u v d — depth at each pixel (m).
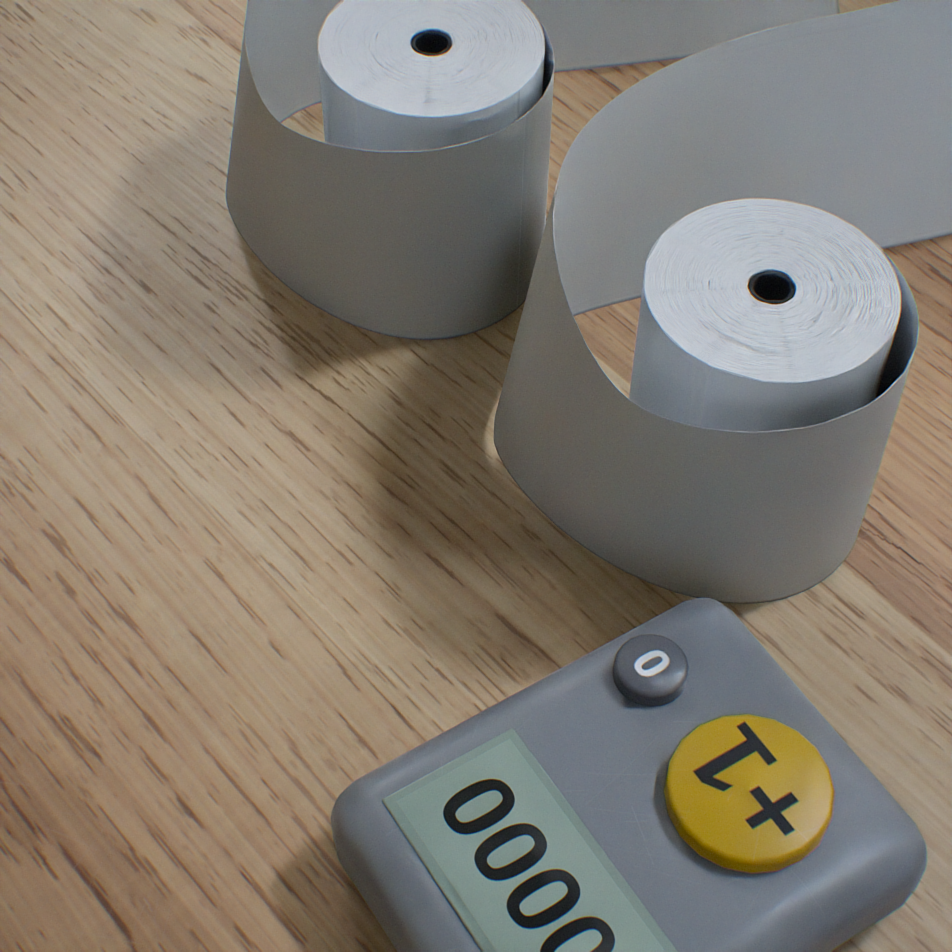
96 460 0.388
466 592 0.368
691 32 0.470
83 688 0.352
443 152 0.365
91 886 0.326
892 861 0.307
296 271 0.410
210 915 0.323
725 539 0.347
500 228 0.391
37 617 0.362
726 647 0.332
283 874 0.328
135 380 0.403
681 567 0.359
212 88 0.466
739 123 0.406
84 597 0.366
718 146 0.407
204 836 0.333
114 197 0.440
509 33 0.388
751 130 0.407
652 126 0.393
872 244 0.348
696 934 0.296
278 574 0.370
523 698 0.326
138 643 0.359
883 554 0.375
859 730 0.349
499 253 0.397
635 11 0.464
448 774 0.314
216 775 0.341
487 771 0.314
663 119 0.394
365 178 0.370
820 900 0.302
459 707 0.351
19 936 0.320
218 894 0.325
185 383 0.402
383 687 0.353
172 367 0.405
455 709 0.350
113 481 0.385
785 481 0.332
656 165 0.402
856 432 0.328
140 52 0.475
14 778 0.340
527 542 0.376
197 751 0.344
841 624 0.364
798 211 0.354
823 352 0.330
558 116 0.461
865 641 0.362
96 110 0.460
